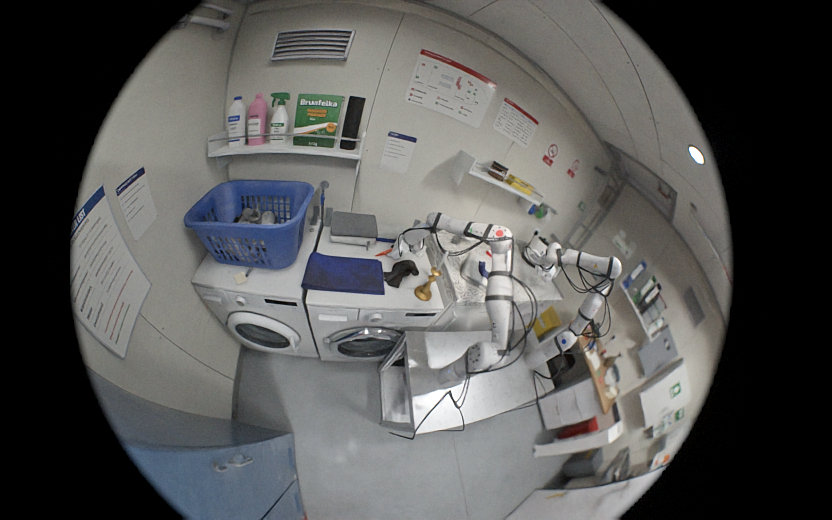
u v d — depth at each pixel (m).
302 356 1.258
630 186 0.847
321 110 0.561
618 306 1.053
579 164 0.930
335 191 0.993
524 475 0.776
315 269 0.777
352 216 1.003
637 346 0.723
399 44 0.451
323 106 0.550
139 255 0.207
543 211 1.265
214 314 0.747
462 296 0.882
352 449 0.883
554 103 0.622
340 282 0.779
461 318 1.046
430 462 0.907
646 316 0.697
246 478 0.186
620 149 0.561
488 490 0.706
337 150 0.687
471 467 0.887
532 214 1.292
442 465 0.895
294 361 1.207
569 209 1.277
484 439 1.084
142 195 0.174
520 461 0.902
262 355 1.134
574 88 0.423
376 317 0.798
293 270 0.771
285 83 0.493
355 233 0.937
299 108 0.529
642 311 0.755
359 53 0.468
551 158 0.920
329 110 0.569
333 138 0.622
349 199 1.047
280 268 0.743
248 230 0.511
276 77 0.452
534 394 0.723
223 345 0.804
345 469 0.756
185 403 0.316
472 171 0.823
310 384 1.132
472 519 0.481
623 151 0.540
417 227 0.889
